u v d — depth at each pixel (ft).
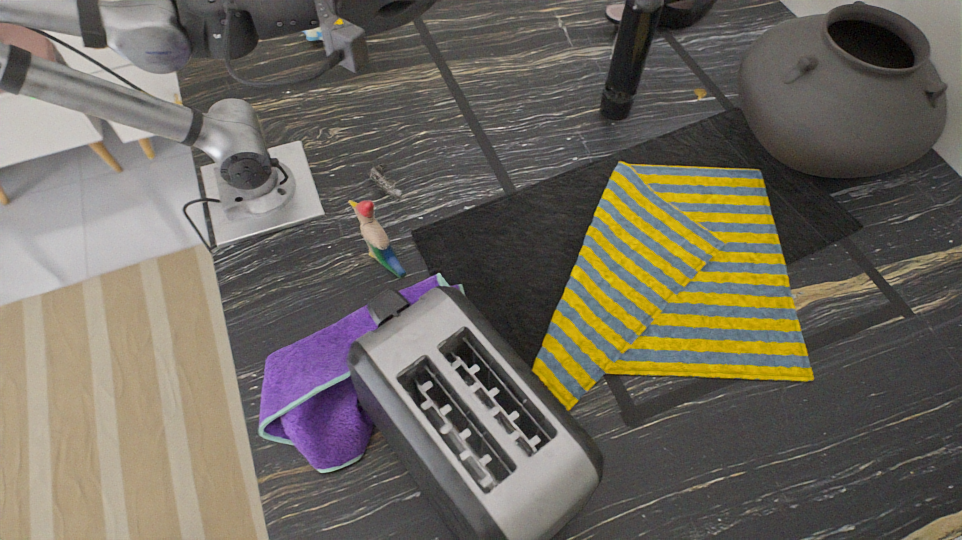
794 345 2.670
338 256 2.882
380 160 3.196
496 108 3.409
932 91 2.679
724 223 2.992
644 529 2.279
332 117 3.350
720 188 3.107
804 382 2.595
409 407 1.908
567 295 2.712
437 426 2.410
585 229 2.972
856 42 3.245
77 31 2.032
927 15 3.116
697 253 2.872
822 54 2.734
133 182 6.420
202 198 2.939
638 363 2.612
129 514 4.709
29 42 5.339
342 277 2.822
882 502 2.346
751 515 2.312
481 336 2.039
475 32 3.745
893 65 3.183
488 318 2.711
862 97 2.665
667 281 2.801
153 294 5.713
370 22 2.343
